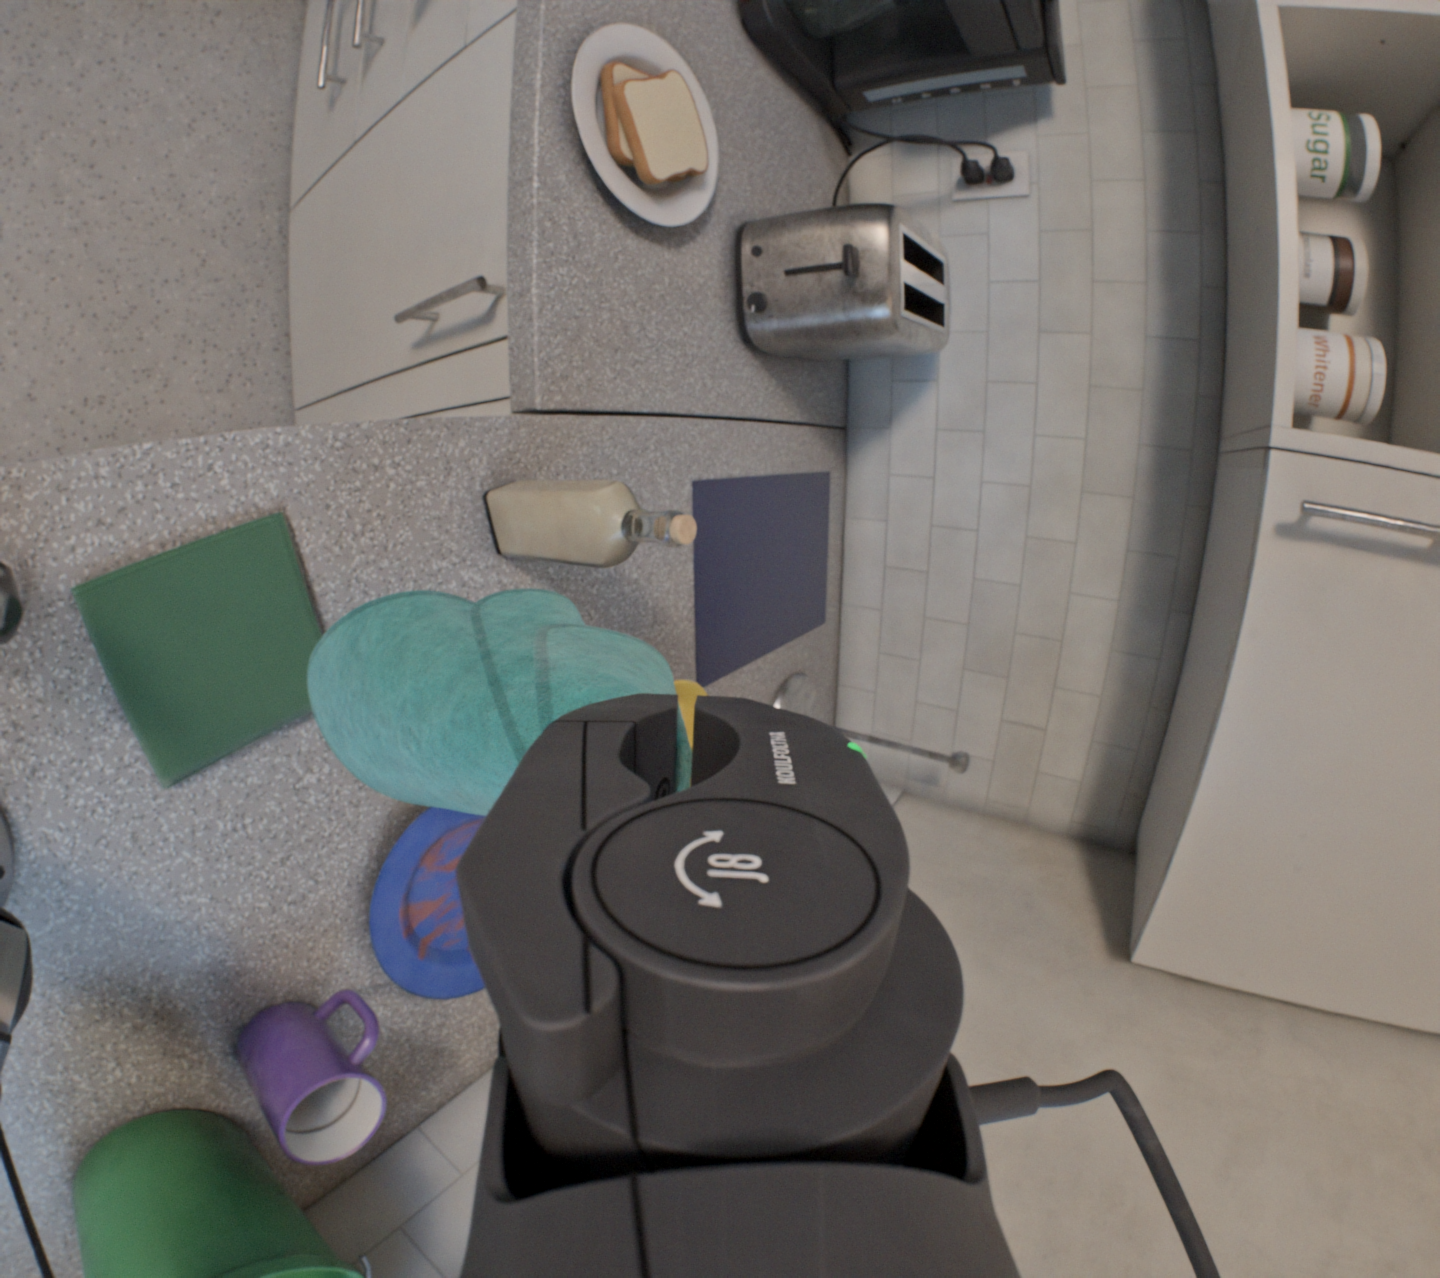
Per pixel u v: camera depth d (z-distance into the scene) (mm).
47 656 214
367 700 248
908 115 734
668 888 72
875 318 583
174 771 278
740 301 643
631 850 79
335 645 269
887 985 73
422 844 432
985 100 668
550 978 55
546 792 92
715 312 630
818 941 64
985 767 984
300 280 768
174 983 282
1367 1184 306
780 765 108
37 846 212
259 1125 327
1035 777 938
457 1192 404
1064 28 565
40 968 208
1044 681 891
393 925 415
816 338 636
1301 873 468
